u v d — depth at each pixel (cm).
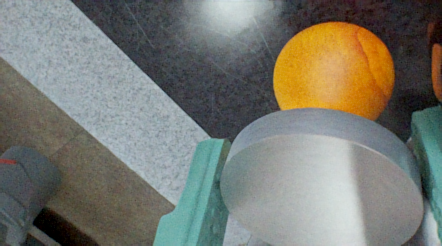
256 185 11.9
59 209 202.5
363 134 10.0
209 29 18.4
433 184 10.1
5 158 167.4
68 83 68.2
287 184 11.5
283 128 10.4
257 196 12.2
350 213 11.5
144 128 69.7
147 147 72.9
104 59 61.8
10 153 169.5
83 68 64.6
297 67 14.6
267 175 11.4
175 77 21.0
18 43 65.6
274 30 17.4
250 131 11.3
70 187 184.0
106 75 64.0
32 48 65.3
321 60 14.1
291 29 17.1
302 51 14.6
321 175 10.8
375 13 15.5
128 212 182.3
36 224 224.0
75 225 208.9
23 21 62.0
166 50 20.0
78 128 152.0
